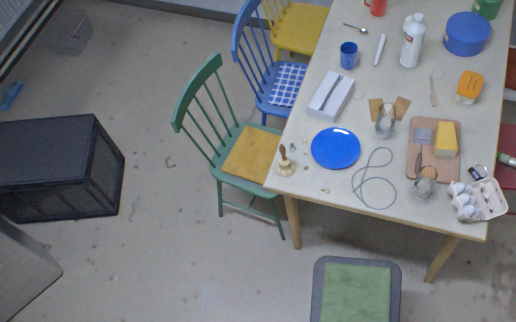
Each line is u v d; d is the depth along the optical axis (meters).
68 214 2.529
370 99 1.921
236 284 2.362
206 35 3.194
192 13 3.261
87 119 2.356
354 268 1.874
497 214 1.642
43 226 2.559
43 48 3.202
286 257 2.419
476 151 1.790
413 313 2.259
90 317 2.312
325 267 1.889
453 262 2.371
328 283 1.848
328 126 1.872
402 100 1.912
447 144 1.729
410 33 1.836
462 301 2.276
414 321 2.241
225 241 2.475
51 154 2.264
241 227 2.509
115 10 3.351
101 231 2.531
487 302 2.269
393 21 2.132
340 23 2.140
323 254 2.419
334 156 1.797
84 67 3.102
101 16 3.327
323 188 1.741
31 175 2.212
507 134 2.180
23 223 2.559
